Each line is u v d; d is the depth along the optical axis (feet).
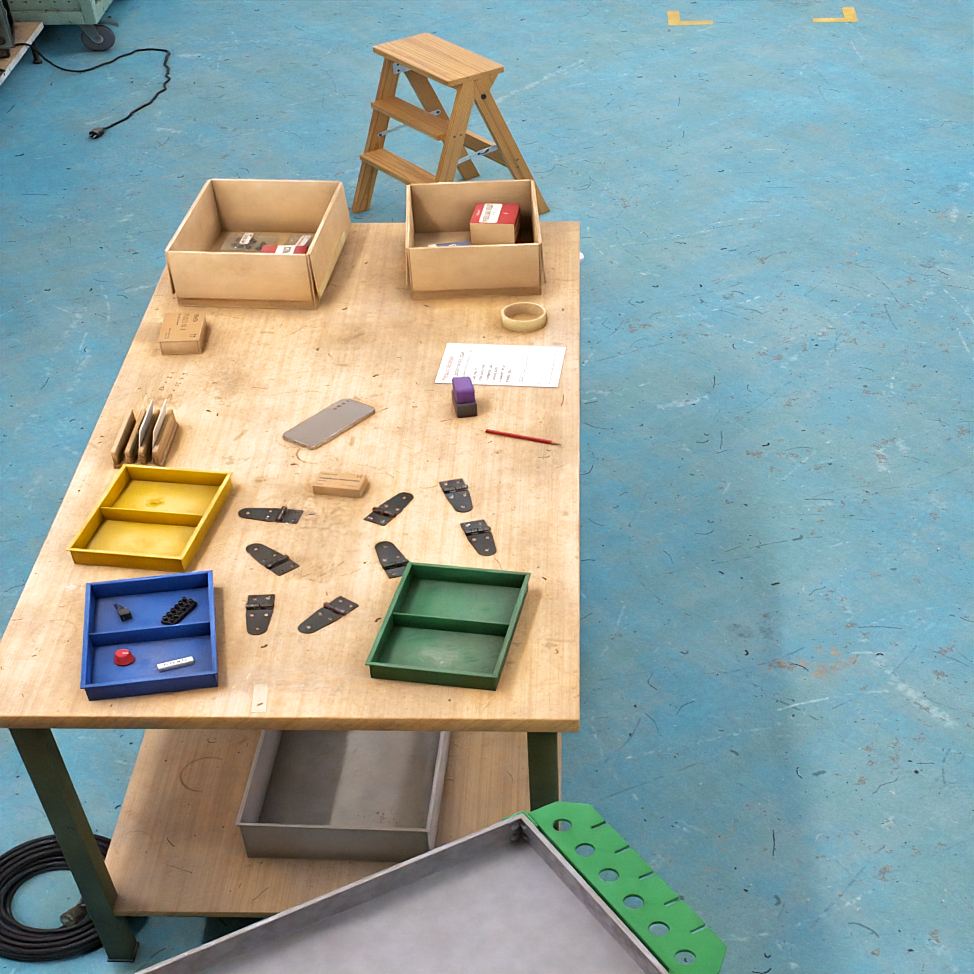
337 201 10.598
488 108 15.377
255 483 8.704
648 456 13.039
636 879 6.653
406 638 7.614
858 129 18.085
